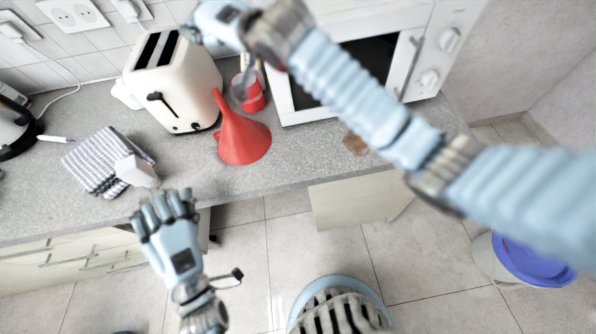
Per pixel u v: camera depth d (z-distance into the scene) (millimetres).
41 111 762
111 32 700
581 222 121
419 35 445
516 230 167
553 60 1176
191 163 588
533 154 173
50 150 660
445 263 1177
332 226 1127
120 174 471
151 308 1189
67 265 892
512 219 161
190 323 367
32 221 539
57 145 668
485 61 1096
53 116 742
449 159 251
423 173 263
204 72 598
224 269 1259
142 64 533
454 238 1237
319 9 411
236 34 302
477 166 214
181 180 562
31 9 619
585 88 1224
